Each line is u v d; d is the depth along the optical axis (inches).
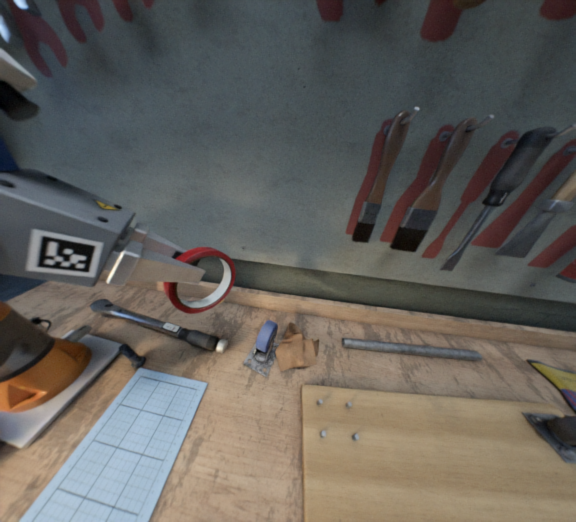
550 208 8.67
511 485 8.81
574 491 8.64
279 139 10.25
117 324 16.93
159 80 9.24
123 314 15.95
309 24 7.37
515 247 10.28
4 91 3.02
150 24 7.96
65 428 10.08
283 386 13.45
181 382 12.96
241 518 7.98
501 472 9.24
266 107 9.40
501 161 9.21
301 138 10.07
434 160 9.70
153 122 10.53
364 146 9.85
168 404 11.67
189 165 11.86
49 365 10.78
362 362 15.60
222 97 9.38
